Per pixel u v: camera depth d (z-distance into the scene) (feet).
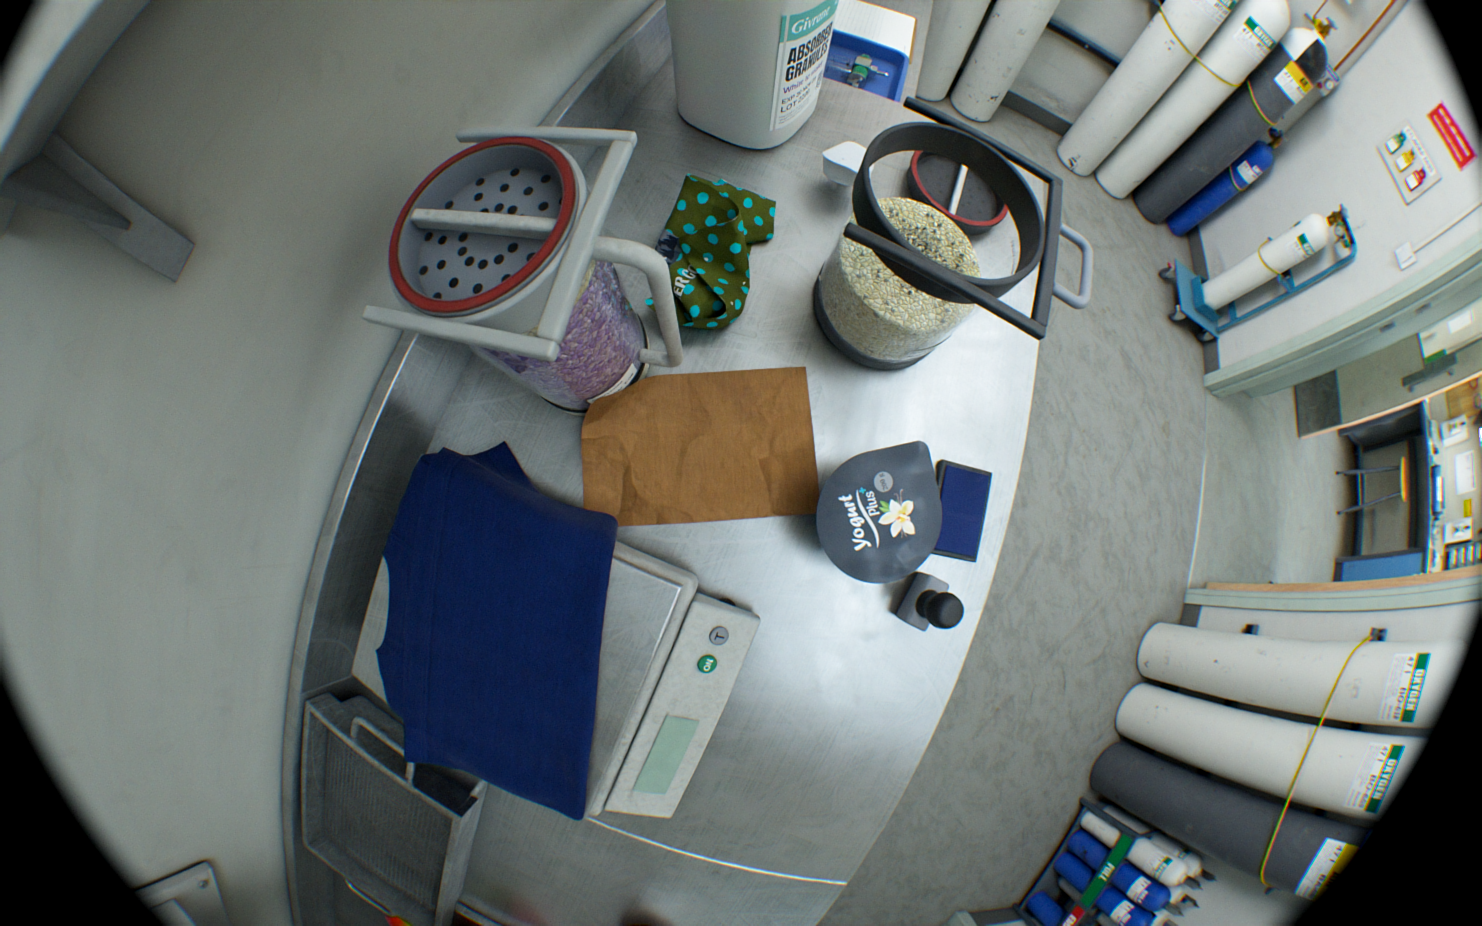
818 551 1.221
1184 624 3.408
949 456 1.302
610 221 1.531
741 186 1.581
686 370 1.373
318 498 0.901
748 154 1.629
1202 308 4.299
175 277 0.374
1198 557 3.758
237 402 0.604
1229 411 4.371
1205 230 4.836
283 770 0.633
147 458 0.374
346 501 0.947
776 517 1.249
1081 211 5.263
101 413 0.261
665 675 0.973
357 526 1.005
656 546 1.220
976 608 1.160
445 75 0.861
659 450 1.296
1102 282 4.907
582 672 0.913
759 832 0.942
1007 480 1.278
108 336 0.266
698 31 1.195
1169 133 3.848
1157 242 5.212
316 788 0.697
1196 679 2.417
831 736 1.050
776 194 1.572
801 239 1.515
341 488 0.952
